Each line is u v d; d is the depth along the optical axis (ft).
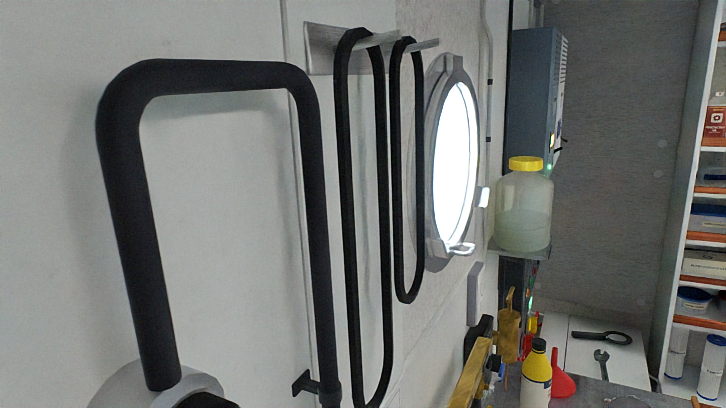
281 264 1.101
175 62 0.640
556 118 4.368
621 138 5.797
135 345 0.750
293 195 1.122
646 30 5.383
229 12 0.877
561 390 3.626
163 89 0.623
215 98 0.863
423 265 1.775
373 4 1.427
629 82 5.599
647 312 6.198
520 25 4.101
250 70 0.768
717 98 4.805
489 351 2.779
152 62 0.610
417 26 1.894
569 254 6.479
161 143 0.763
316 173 0.995
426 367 2.303
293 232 1.136
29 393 0.608
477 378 2.485
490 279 3.800
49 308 0.622
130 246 0.602
